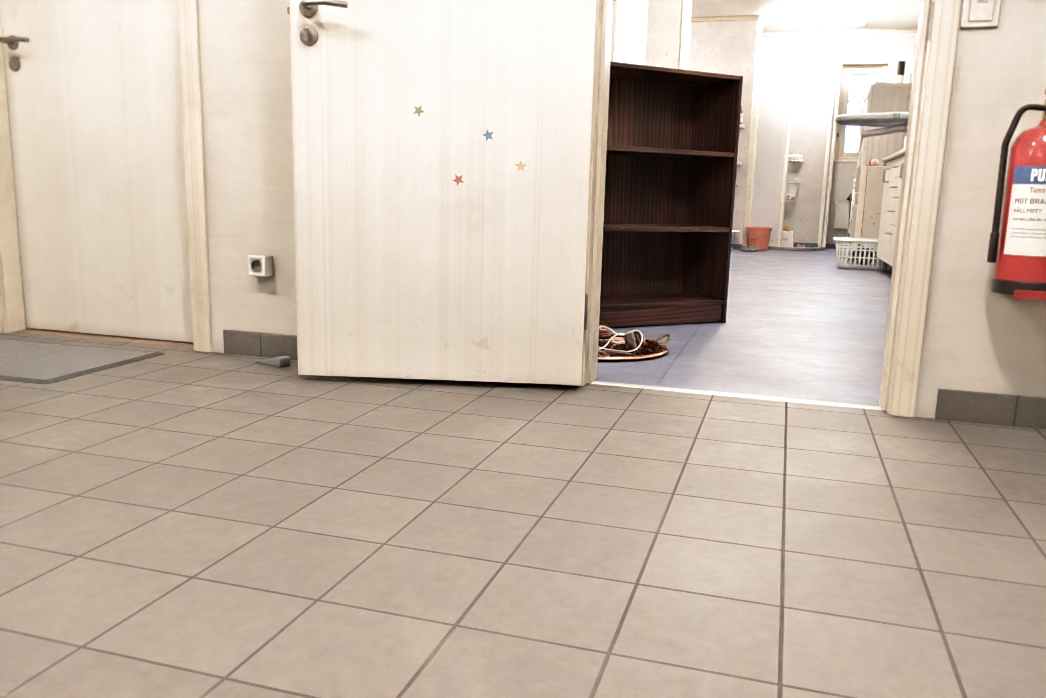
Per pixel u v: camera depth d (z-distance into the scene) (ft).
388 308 7.886
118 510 4.748
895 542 4.590
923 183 6.965
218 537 4.420
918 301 7.124
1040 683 3.266
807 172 33.266
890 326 7.390
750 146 31.060
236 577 3.973
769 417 7.164
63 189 9.902
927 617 3.765
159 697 3.028
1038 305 6.901
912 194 7.038
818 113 32.797
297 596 3.804
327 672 3.212
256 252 8.977
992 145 6.809
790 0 27.530
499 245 7.723
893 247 19.311
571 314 7.801
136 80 9.365
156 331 9.848
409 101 7.538
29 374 7.939
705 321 12.501
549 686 3.159
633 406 7.417
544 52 7.400
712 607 3.804
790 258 27.121
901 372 7.256
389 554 4.268
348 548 4.327
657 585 4.006
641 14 18.291
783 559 4.334
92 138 9.664
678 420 6.990
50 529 4.464
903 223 7.223
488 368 7.936
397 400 7.407
